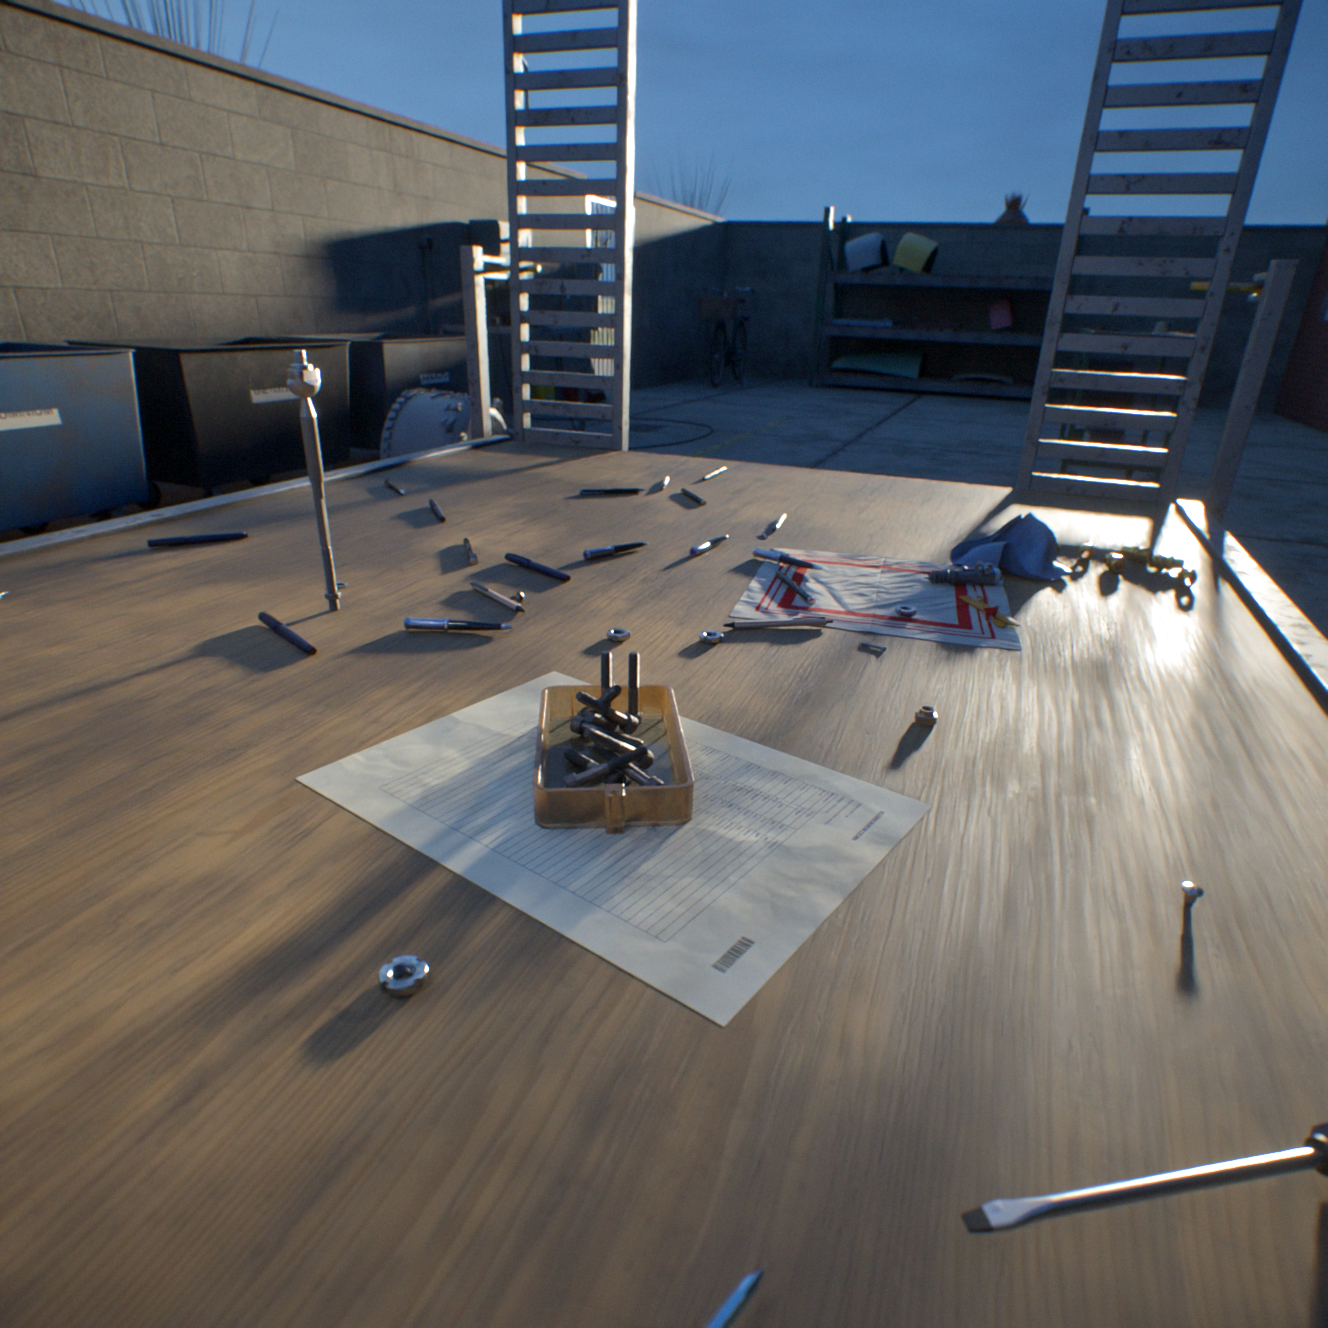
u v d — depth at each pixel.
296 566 1.227
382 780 0.693
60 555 1.238
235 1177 0.377
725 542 1.432
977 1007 0.487
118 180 3.933
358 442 4.405
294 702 0.820
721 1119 0.414
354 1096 0.418
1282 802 0.709
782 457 5.588
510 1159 0.390
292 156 4.801
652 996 0.487
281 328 4.941
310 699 0.827
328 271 5.192
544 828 0.638
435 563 1.263
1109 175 1.722
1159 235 1.730
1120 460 1.895
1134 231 1.740
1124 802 0.701
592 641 0.995
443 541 1.378
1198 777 0.744
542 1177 0.383
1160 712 0.867
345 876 0.577
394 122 5.478
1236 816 0.687
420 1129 0.403
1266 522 4.281
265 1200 0.368
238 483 4.284
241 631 0.986
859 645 1.013
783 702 0.859
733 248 11.518
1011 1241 0.363
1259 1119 0.423
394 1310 0.329
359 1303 0.331
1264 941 0.547
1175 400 4.325
